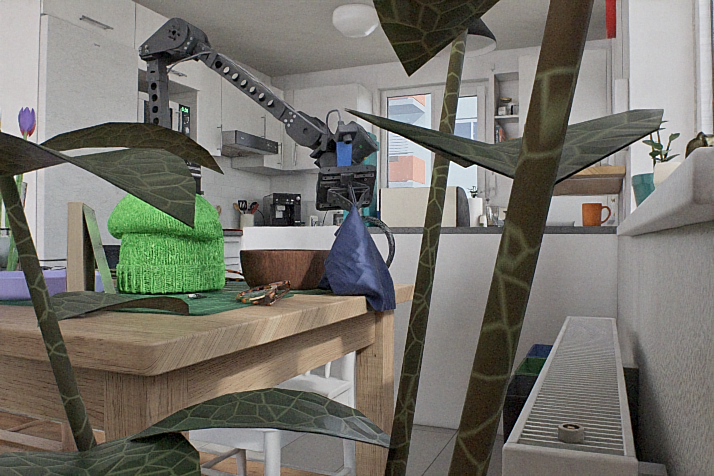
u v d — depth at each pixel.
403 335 2.668
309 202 5.472
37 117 2.668
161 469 0.251
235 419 0.299
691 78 1.240
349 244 1.047
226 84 4.408
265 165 4.931
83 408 0.297
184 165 0.257
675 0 1.250
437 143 0.130
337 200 1.097
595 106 3.972
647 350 0.782
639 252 0.982
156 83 1.308
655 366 0.661
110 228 1.023
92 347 0.572
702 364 0.351
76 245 0.707
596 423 0.476
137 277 0.985
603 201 3.955
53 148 0.312
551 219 4.089
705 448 0.332
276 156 5.095
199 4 3.865
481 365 0.127
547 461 0.405
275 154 5.079
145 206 0.984
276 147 4.823
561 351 0.784
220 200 4.901
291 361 0.918
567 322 1.058
